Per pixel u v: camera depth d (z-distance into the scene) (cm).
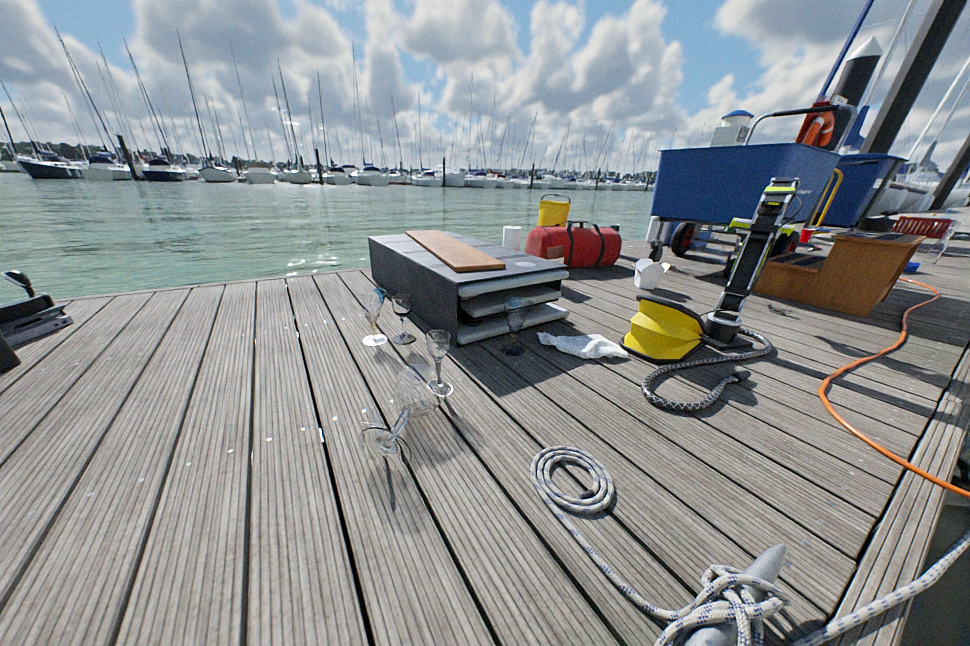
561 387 81.9
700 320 90.4
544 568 43.3
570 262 192.4
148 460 57.6
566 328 115.3
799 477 58.2
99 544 44.5
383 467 57.7
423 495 54.1
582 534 47.6
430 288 105.9
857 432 68.2
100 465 56.3
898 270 148.2
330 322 114.4
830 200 457.6
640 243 292.3
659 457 61.6
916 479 58.5
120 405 71.2
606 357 96.7
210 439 62.5
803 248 292.5
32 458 57.2
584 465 58.4
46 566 41.8
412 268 115.6
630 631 37.4
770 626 38.2
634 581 42.1
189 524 47.3
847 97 469.1
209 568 42.1
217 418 67.9
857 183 450.1
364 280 162.2
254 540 45.5
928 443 67.1
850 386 86.2
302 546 45.0
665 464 60.1
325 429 65.9
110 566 42.0
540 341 103.7
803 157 154.1
